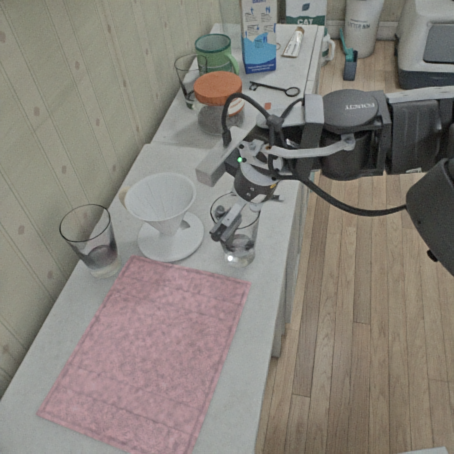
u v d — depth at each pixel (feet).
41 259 2.225
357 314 4.979
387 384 4.430
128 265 2.395
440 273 5.252
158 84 3.414
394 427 4.156
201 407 1.853
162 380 1.946
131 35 2.889
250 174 1.700
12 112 1.903
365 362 4.601
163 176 2.429
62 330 2.175
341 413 4.281
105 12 2.544
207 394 1.887
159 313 2.175
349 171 1.571
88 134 2.515
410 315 4.917
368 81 8.181
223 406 1.861
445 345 4.652
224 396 1.889
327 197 1.736
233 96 1.583
